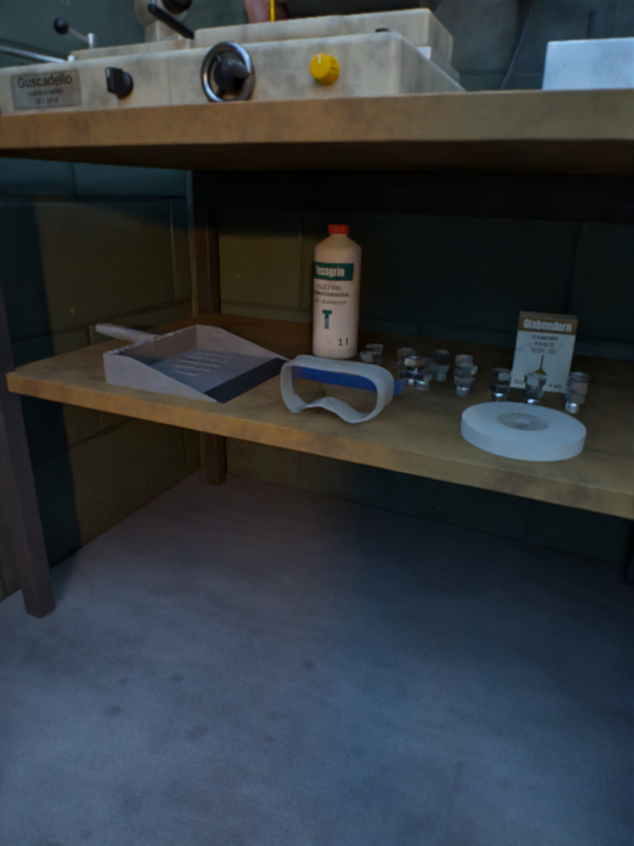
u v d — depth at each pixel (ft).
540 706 3.084
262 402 2.772
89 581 3.992
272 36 2.178
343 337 3.490
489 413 2.512
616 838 2.429
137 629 3.565
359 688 3.178
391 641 3.524
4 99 2.695
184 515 4.846
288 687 3.173
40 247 3.591
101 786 2.603
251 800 2.564
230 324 4.397
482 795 2.608
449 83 2.615
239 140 1.985
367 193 3.941
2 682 3.142
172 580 4.029
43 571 3.572
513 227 3.886
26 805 2.505
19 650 3.368
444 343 3.986
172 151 2.433
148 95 2.391
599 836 2.437
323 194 4.066
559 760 2.780
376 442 2.354
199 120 2.020
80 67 2.478
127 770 2.682
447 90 2.603
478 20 3.582
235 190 4.325
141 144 2.146
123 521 4.732
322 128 1.859
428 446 2.329
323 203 4.086
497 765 2.752
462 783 2.662
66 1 3.443
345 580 4.078
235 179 4.297
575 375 2.766
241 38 2.227
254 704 3.060
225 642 3.483
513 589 4.022
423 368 2.938
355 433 2.438
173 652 3.394
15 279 3.468
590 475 2.115
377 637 3.554
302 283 4.642
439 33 2.685
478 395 2.949
